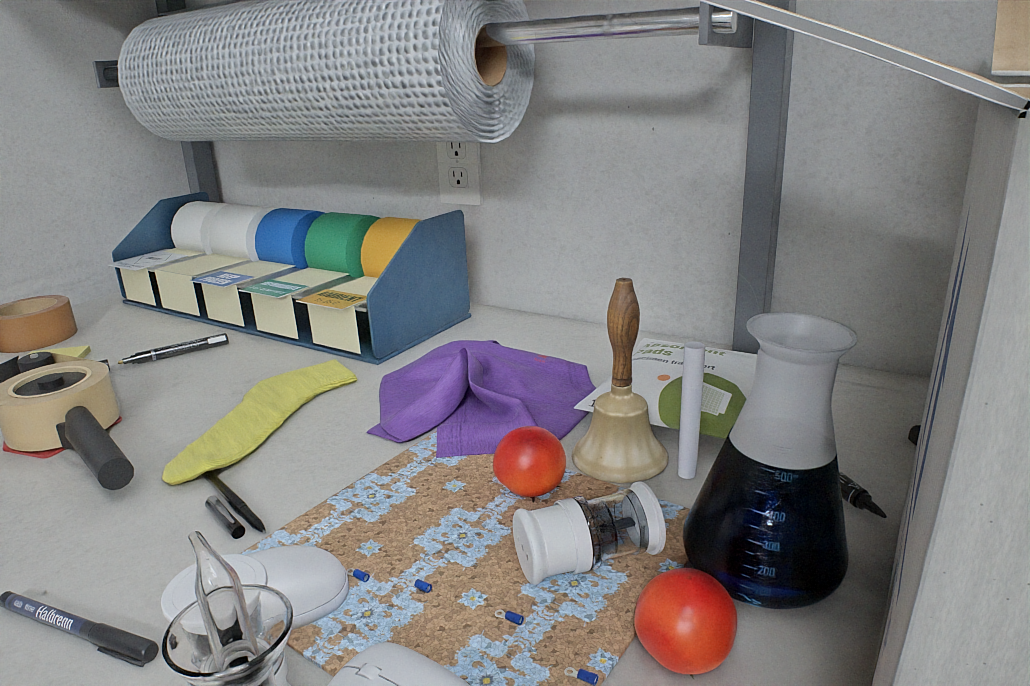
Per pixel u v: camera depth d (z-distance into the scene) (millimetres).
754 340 756
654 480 555
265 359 833
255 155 1171
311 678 380
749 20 635
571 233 895
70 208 1087
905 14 623
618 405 557
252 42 729
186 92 812
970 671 190
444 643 397
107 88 1104
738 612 415
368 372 784
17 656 396
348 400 717
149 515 533
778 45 644
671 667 361
